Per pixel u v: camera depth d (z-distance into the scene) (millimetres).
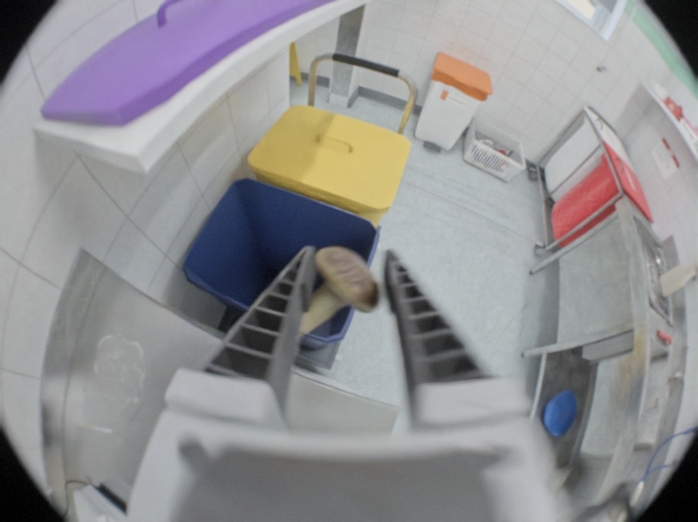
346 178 677
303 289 110
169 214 565
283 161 675
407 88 1837
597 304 868
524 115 1596
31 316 183
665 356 492
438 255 1517
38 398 162
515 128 1738
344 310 736
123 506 179
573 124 1363
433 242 1547
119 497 187
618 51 627
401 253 1489
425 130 1783
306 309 115
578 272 1079
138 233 470
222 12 169
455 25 1216
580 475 658
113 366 309
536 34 982
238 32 145
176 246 640
